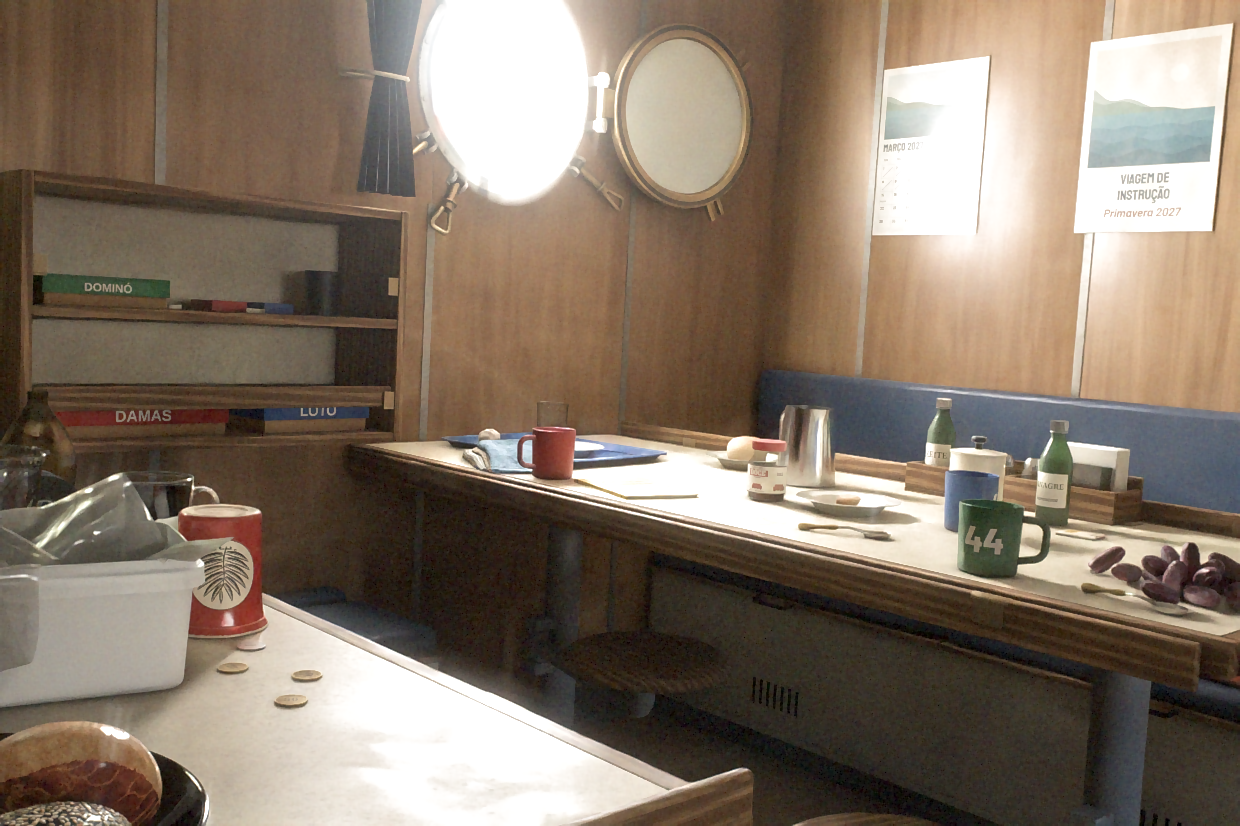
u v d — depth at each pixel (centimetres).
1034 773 244.5
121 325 225.0
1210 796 219.6
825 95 329.4
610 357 307.9
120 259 223.7
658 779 82.0
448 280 272.9
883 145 315.5
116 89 221.1
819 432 228.4
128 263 224.7
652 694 221.8
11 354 195.0
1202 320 258.0
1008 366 291.0
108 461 226.6
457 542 281.7
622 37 300.0
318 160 248.9
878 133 316.8
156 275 228.3
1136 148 267.3
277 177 243.3
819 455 228.5
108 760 59.6
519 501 214.5
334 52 248.9
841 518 195.0
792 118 337.8
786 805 269.2
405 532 271.9
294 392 224.8
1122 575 154.9
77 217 218.0
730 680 304.4
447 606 281.6
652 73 298.9
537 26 288.9
